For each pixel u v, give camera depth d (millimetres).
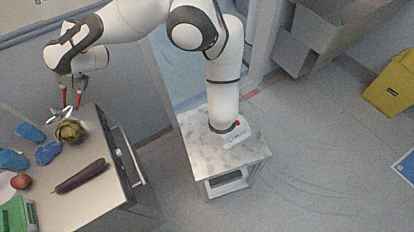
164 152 1797
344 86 2063
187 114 1103
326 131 1805
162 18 475
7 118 981
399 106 1697
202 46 450
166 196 1594
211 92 651
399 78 1593
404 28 1620
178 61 2417
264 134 1829
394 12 1475
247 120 1058
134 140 1705
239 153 964
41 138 888
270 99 2033
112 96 1234
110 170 807
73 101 1113
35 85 939
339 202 1488
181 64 2386
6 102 923
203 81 2219
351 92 2017
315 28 1304
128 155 1154
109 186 773
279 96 2046
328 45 1299
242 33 503
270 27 1541
